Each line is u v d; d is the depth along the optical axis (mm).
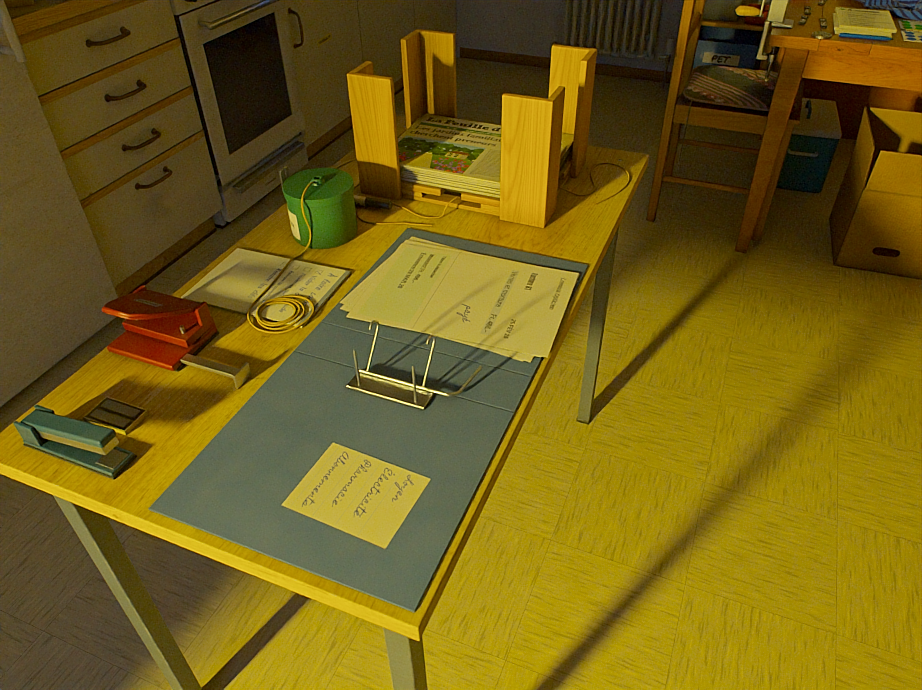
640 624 1435
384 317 1010
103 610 1472
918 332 2150
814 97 3189
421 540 724
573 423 1872
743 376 2006
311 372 926
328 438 835
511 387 899
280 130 2746
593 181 1334
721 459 1770
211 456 815
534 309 1021
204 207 2479
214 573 1537
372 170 1272
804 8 2205
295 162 2907
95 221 2063
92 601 1488
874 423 1859
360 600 676
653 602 1472
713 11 3245
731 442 1814
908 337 2132
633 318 2220
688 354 2083
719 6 3223
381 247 1166
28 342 1905
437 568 702
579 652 1392
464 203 1263
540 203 1180
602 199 1285
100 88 1971
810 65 2068
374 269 1112
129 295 950
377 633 1427
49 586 1516
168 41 2161
